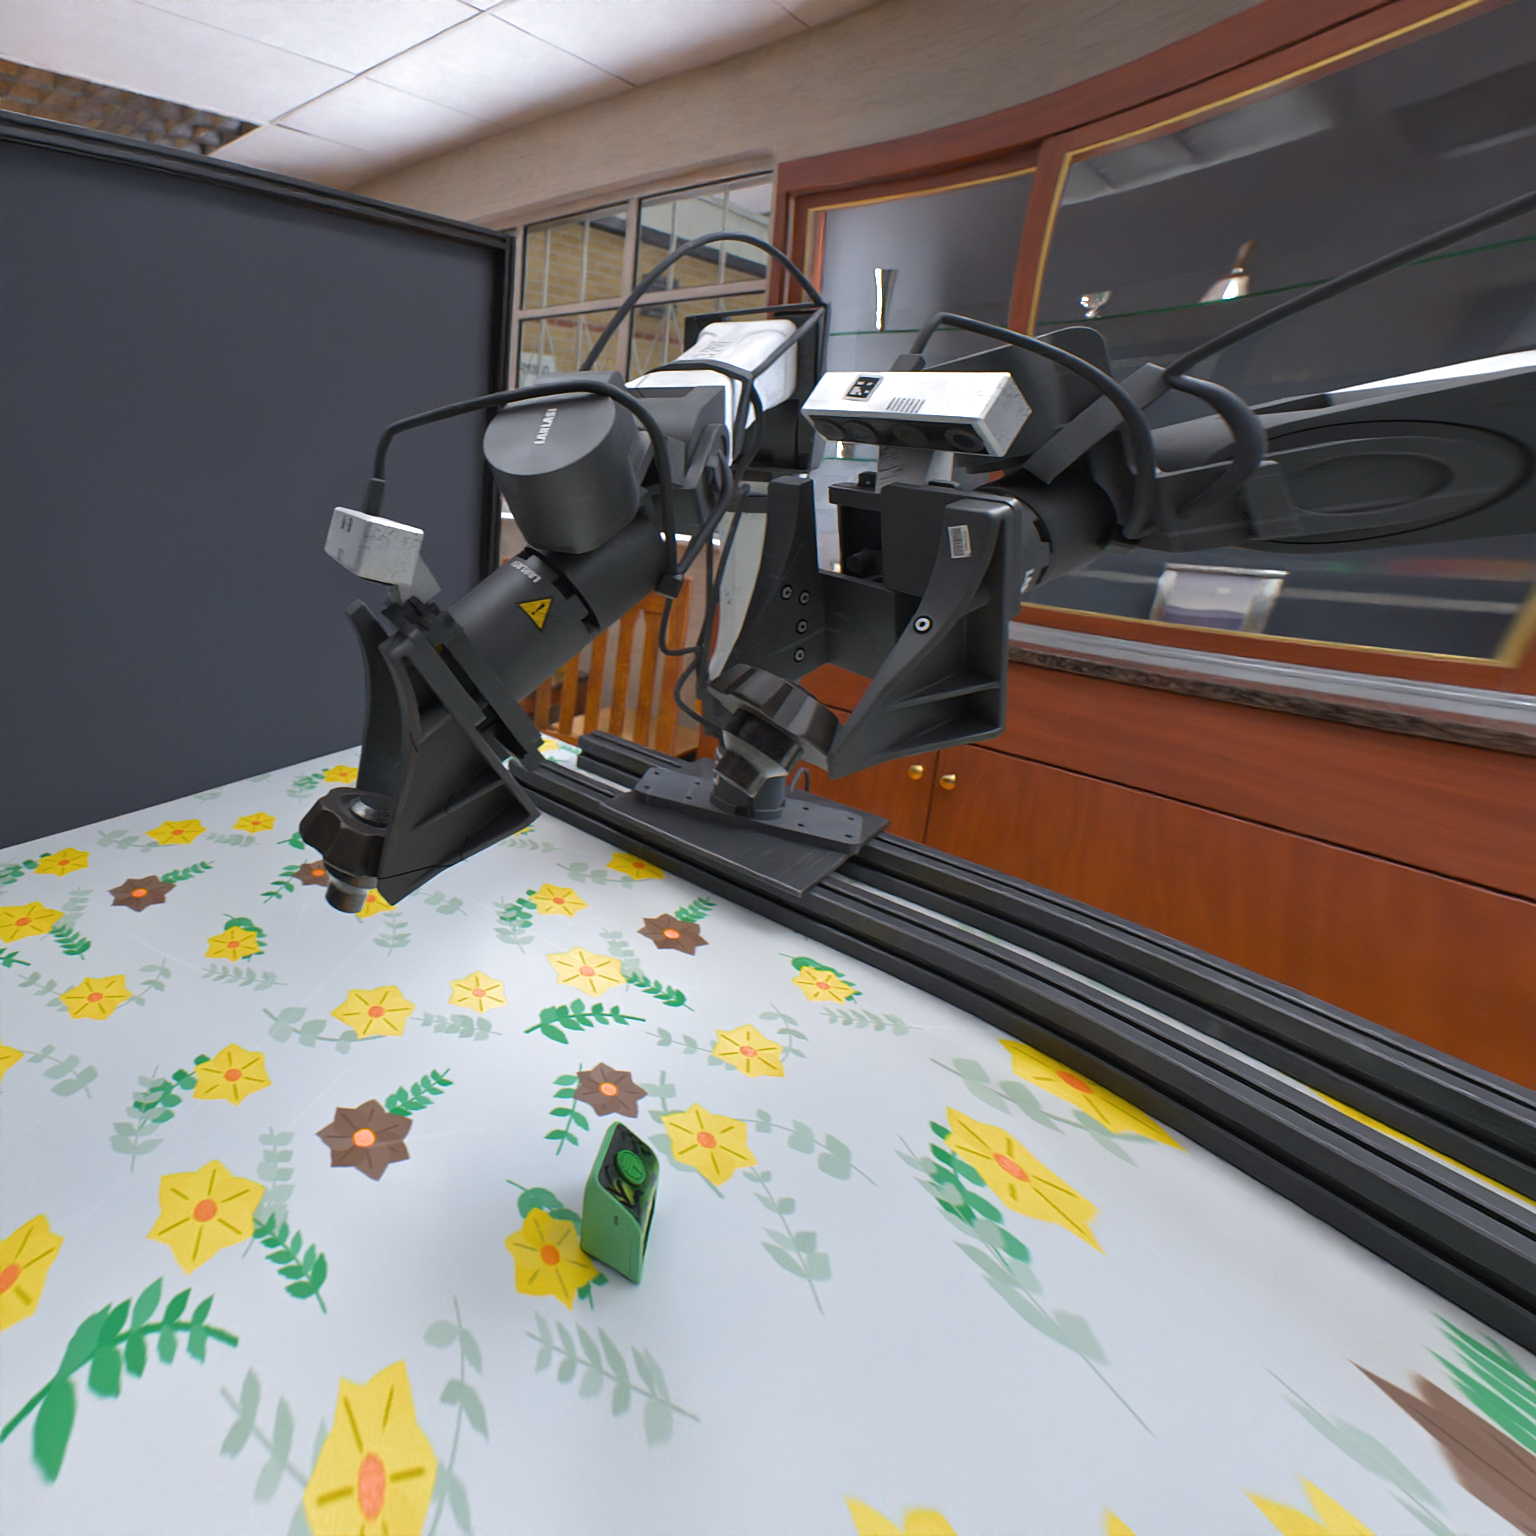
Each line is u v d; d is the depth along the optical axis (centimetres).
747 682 34.7
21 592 73.4
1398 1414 42.9
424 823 35.4
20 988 56.6
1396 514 33.9
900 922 60.3
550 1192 42.0
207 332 81.3
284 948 62.5
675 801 77.2
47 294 71.1
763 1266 39.1
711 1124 46.5
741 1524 32.9
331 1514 31.7
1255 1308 44.0
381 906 68.4
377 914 67.2
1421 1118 55.2
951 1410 36.8
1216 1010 58.4
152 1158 43.3
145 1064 50.2
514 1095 48.7
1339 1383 42.9
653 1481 33.0
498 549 111.3
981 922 65.8
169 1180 42.1
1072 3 188.0
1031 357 36.7
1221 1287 44.2
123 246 74.7
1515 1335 47.2
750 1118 47.0
